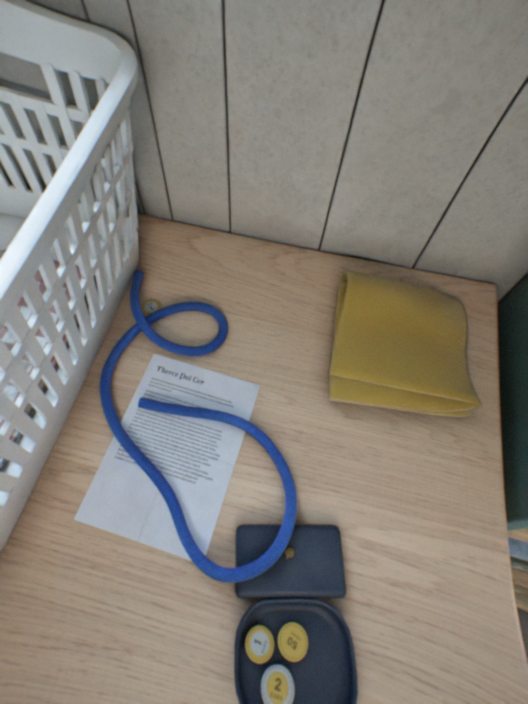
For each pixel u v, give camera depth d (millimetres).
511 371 498
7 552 390
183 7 361
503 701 357
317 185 472
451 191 442
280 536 375
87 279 386
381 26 339
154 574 383
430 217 475
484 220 463
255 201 513
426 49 345
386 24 338
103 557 388
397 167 432
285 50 366
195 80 406
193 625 367
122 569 384
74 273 358
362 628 369
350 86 378
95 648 360
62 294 347
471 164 414
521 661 367
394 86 370
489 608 380
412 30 338
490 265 516
